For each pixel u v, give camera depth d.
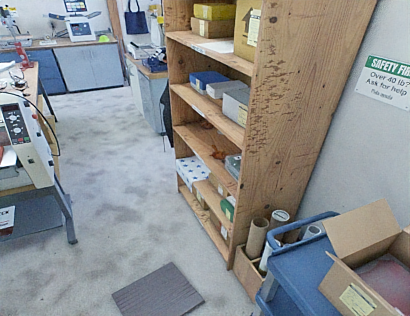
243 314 1.562
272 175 1.285
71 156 2.946
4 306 1.607
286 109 1.042
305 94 1.029
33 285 1.716
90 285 1.714
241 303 1.615
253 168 1.198
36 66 3.000
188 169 2.049
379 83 0.970
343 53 0.969
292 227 1.081
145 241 1.997
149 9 4.700
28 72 2.815
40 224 1.881
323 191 1.390
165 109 1.930
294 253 1.012
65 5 4.259
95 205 2.314
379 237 0.825
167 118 1.942
